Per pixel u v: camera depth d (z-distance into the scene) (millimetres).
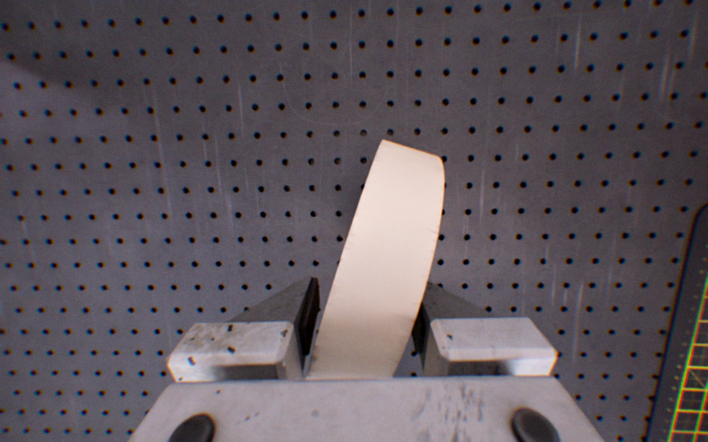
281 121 231
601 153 227
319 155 234
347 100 226
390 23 216
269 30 219
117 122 235
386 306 65
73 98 233
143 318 264
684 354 251
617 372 258
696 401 258
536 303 249
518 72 219
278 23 218
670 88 217
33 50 228
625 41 213
